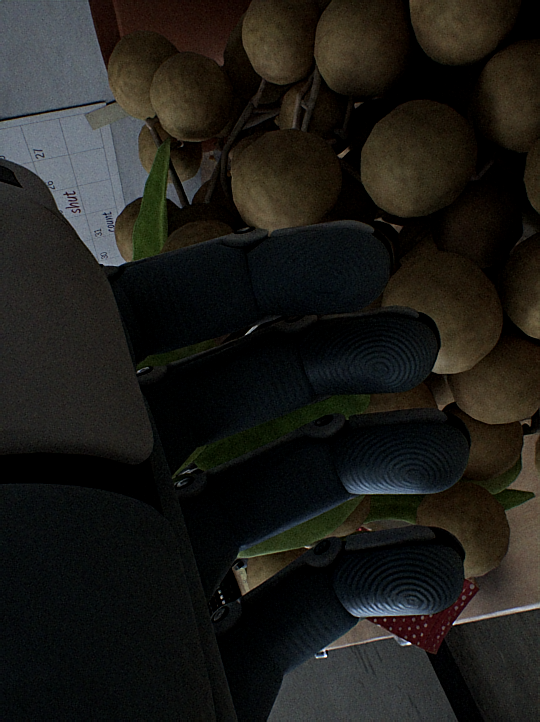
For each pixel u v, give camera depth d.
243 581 1.182
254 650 0.092
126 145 0.523
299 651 0.094
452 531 0.153
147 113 0.200
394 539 0.089
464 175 0.140
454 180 0.138
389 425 0.096
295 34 0.162
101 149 0.514
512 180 0.168
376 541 0.091
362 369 0.094
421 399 0.148
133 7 0.247
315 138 0.149
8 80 0.431
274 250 0.090
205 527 0.097
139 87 0.192
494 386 0.142
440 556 0.084
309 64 0.169
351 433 0.100
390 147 0.137
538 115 0.132
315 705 2.438
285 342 0.102
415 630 0.262
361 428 0.099
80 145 0.502
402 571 0.084
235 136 0.192
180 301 0.091
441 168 0.135
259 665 0.091
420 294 0.130
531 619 1.917
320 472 0.100
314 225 0.090
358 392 0.099
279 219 0.149
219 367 0.102
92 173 0.533
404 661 2.558
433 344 0.094
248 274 0.092
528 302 0.134
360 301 0.087
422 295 0.129
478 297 0.129
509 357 0.142
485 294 0.130
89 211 0.571
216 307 0.092
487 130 0.142
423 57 0.187
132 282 0.091
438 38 0.139
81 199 0.554
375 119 0.228
